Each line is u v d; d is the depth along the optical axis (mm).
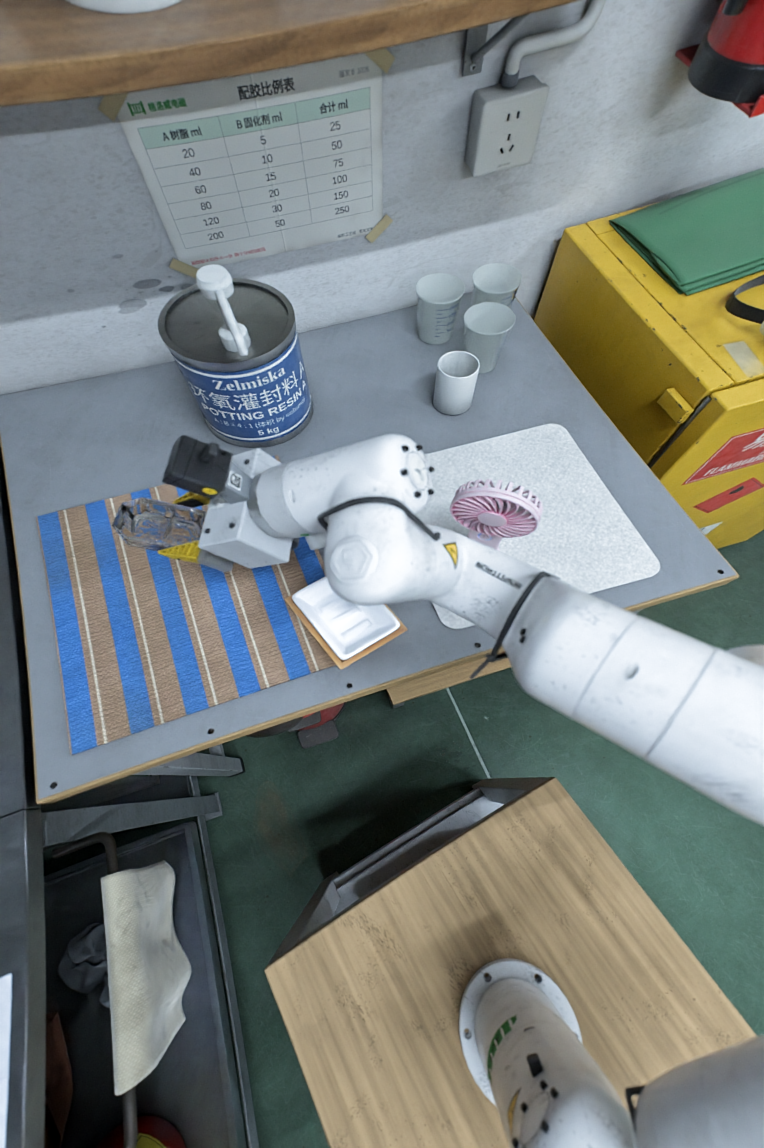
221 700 666
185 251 794
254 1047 1146
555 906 701
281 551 501
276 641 700
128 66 449
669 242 892
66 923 1112
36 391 912
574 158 865
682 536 767
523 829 737
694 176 971
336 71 674
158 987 663
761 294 855
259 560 507
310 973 676
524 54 710
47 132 646
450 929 691
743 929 1220
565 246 954
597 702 317
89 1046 1036
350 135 733
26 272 763
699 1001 664
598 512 784
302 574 744
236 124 685
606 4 716
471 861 722
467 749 1380
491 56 716
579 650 323
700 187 995
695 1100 353
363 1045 649
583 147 855
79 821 751
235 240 801
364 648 646
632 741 314
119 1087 593
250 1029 1157
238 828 1310
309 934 722
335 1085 636
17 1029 544
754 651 363
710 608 1546
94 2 464
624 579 734
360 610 696
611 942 686
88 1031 1044
